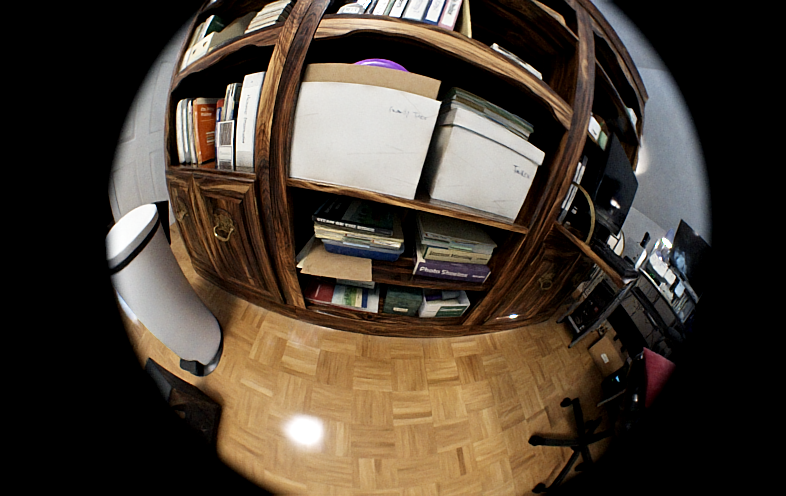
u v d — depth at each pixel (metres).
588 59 0.160
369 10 0.196
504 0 0.145
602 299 0.575
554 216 0.451
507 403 0.411
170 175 0.199
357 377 0.482
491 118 0.392
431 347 0.683
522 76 0.251
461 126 0.367
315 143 0.325
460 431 0.312
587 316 0.645
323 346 0.554
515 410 0.367
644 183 0.505
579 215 0.830
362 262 0.577
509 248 0.589
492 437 0.262
